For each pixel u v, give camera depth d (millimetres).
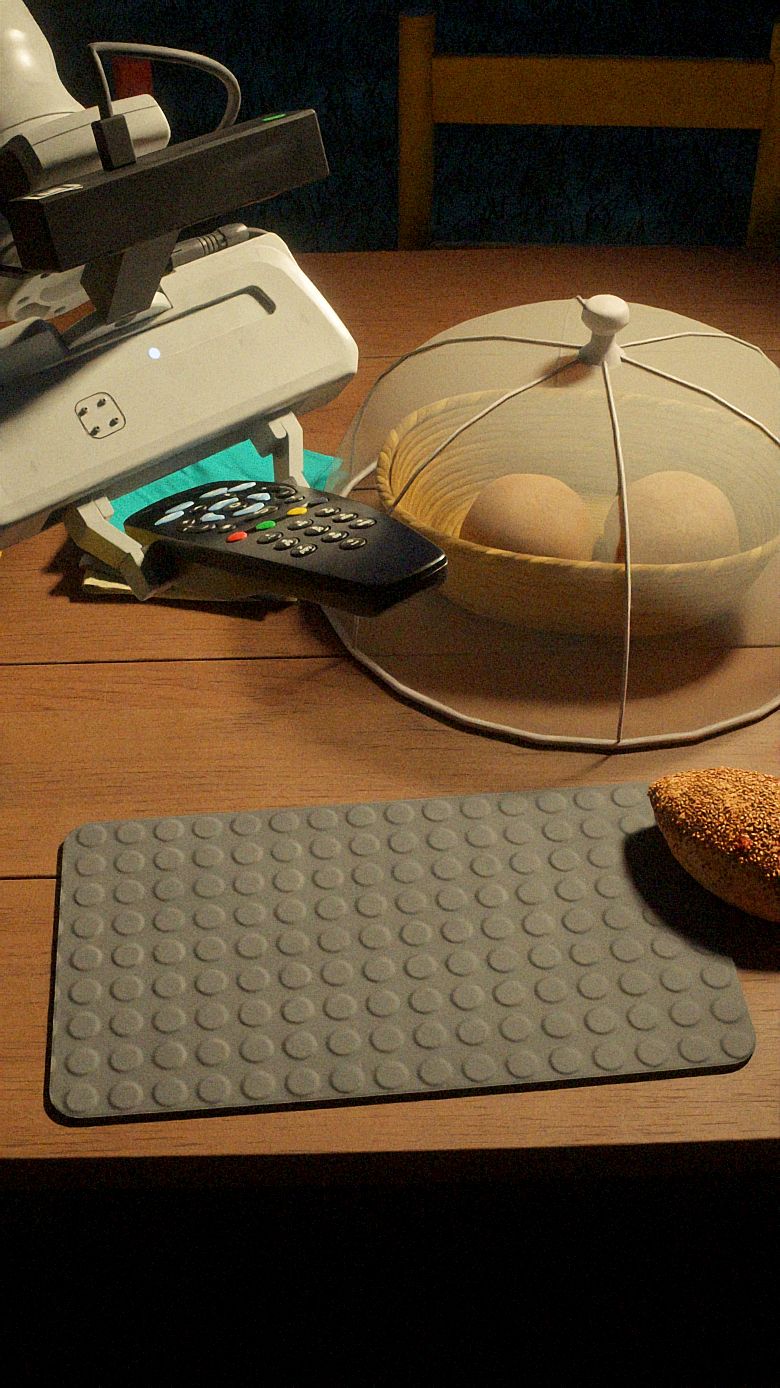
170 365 684
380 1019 820
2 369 649
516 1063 799
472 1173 783
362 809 926
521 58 1448
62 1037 814
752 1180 1086
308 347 713
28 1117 784
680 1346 1001
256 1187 1091
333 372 715
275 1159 770
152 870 894
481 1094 791
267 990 834
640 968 840
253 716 989
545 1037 810
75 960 849
